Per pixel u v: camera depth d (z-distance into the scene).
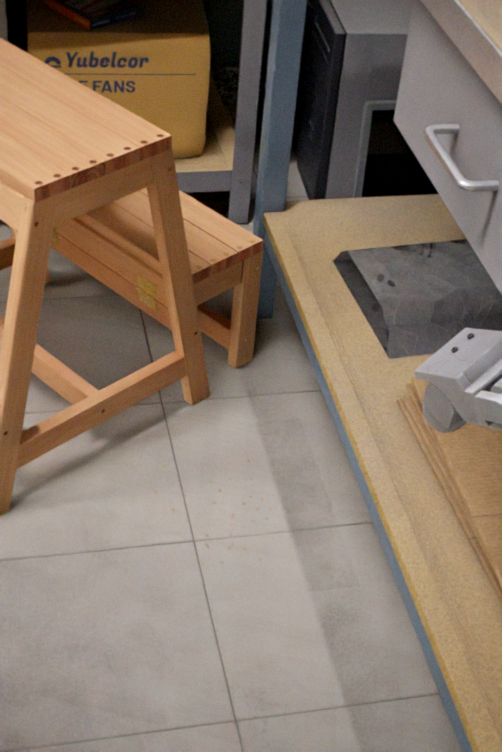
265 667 1.531
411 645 1.576
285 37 1.772
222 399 1.930
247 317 1.937
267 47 2.656
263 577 1.647
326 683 1.519
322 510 1.755
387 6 2.244
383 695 1.512
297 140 2.512
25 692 1.476
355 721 1.479
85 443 1.827
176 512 1.730
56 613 1.574
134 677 1.505
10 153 1.485
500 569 1.345
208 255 1.813
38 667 1.506
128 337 2.037
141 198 1.925
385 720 1.484
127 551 1.666
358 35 2.143
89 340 2.022
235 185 2.276
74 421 1.711
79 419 1.717
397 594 1.642
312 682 1.519
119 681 1.499
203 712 1.473
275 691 1.504
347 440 1.601
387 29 2.162
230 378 1.972
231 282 1.858
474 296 1.728
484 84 1.022
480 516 1.407
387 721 1.483
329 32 2.173
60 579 1.619
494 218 1.023
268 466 1.818
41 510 1.713
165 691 1.493
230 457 1.827
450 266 1.784
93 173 1.485
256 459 1.828
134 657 1.529
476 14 1.008
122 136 1.539
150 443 1.838
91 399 1.734
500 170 1.003
